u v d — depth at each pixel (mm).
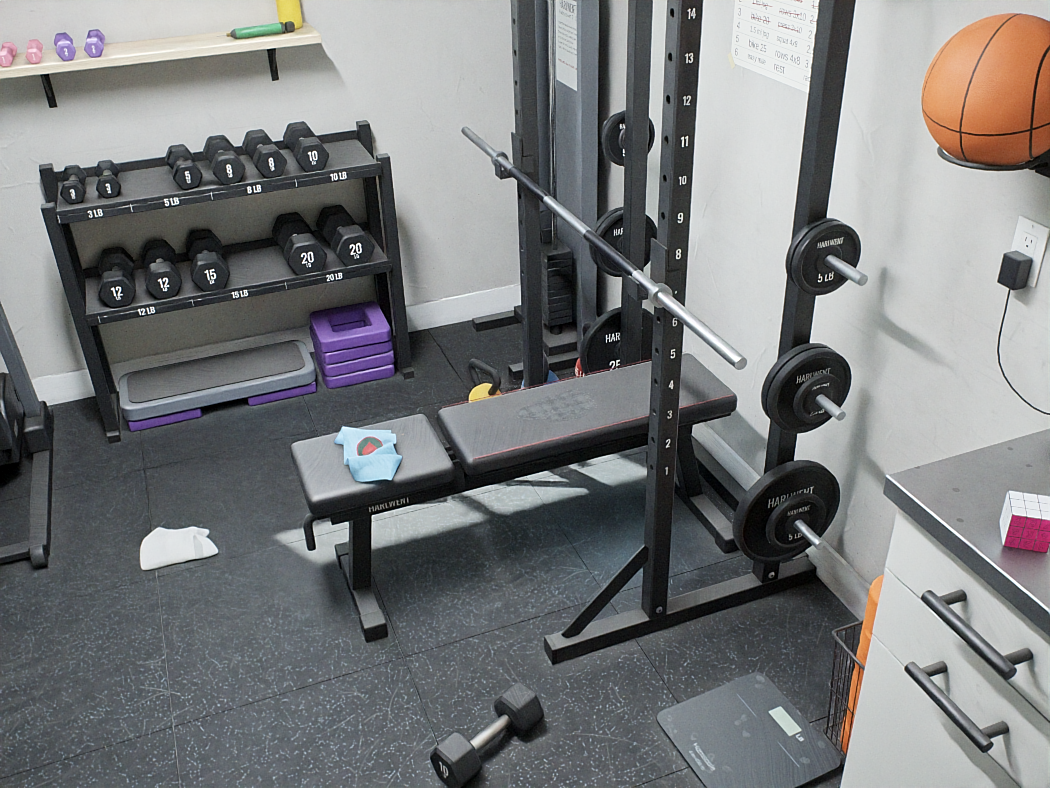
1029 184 1777
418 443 2495
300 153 3148
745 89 2543
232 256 3496
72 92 3131
